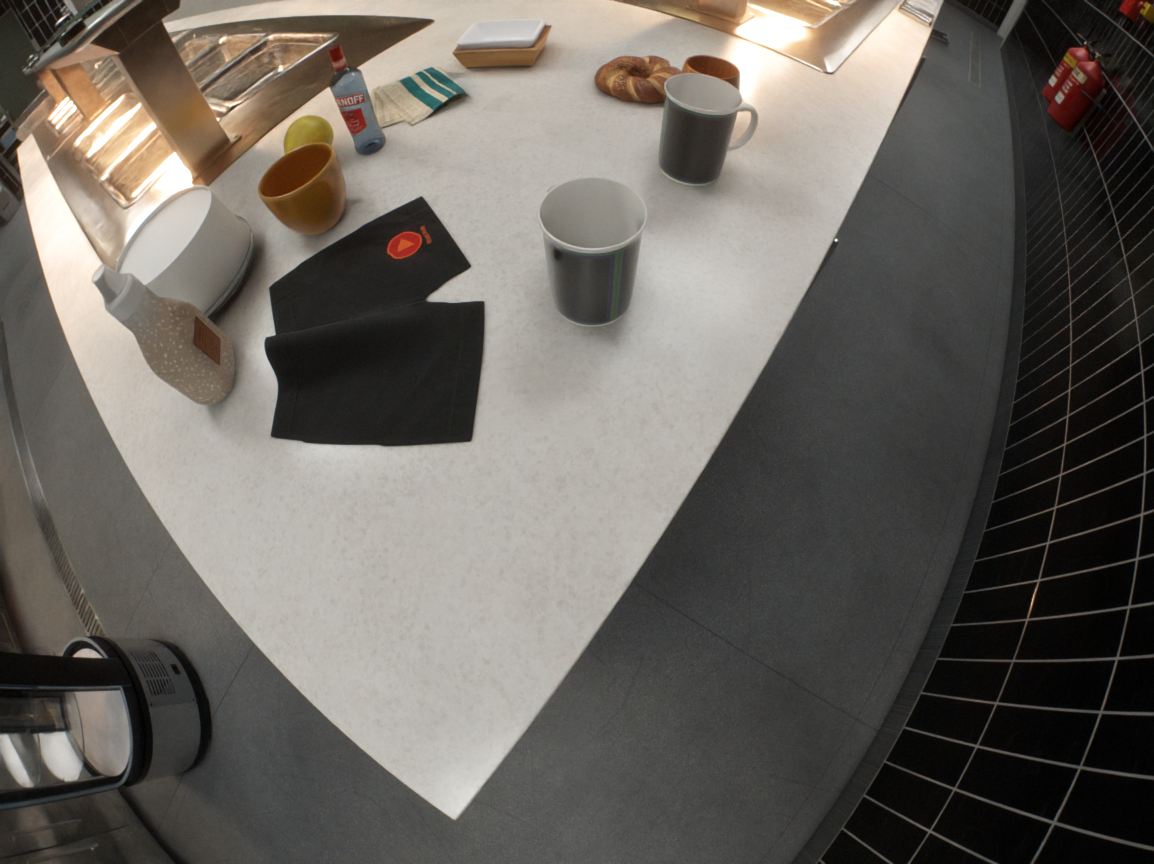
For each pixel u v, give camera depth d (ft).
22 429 4.428
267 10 2.534
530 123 1.638
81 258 1.568
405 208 1.484
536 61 1.814
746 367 1.306
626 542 1.163
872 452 4.361
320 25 2.164
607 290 1.175
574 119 1.645
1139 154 2.212
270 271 1.428
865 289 4.965
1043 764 1.649
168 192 1.632
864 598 3.941
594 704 3.701
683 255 1.422
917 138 6.142
